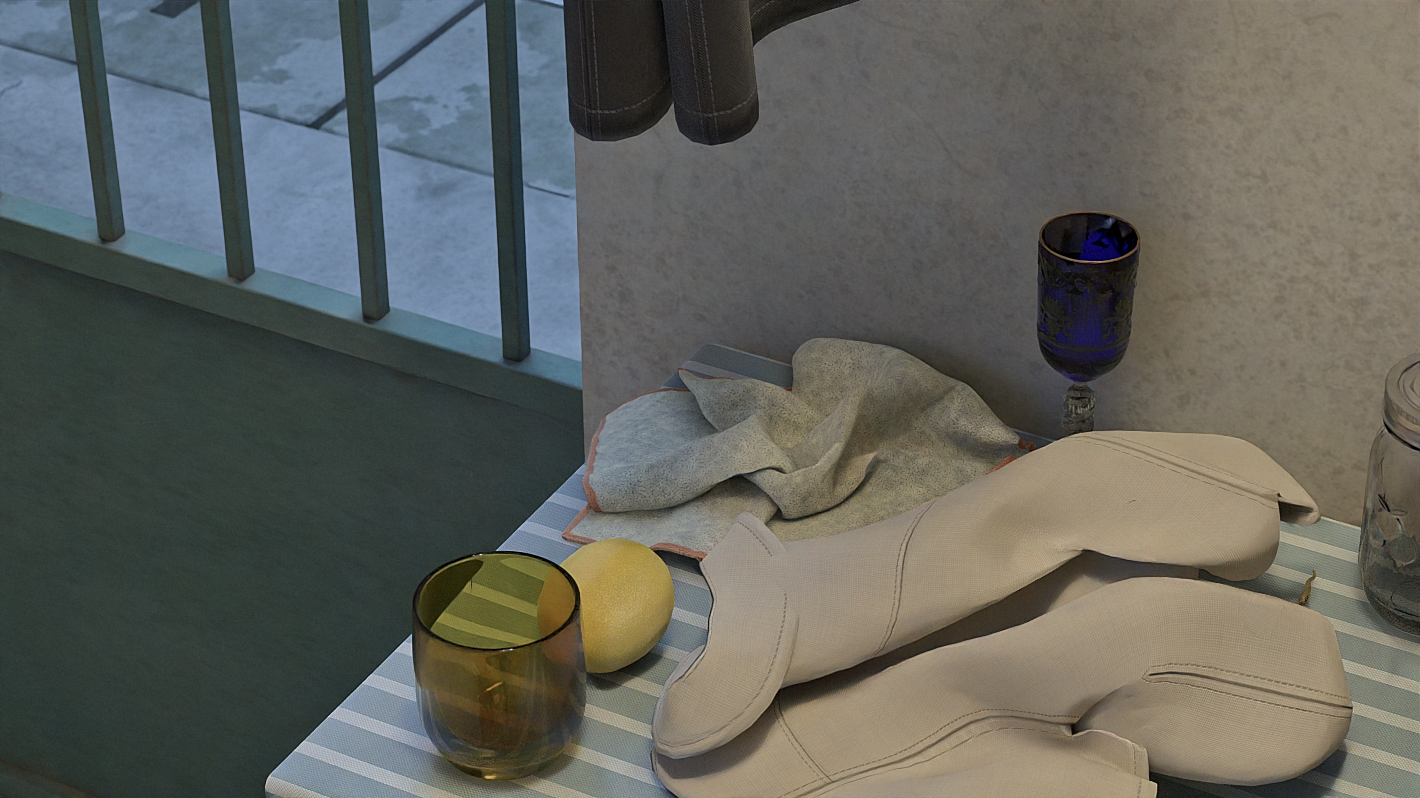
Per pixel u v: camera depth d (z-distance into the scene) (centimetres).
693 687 148.7
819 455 170.3
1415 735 154.5
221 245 353.8
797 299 181.9
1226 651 148.0
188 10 400.5
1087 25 164.0
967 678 151.0
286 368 234.2
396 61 390.6
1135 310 171.2
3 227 239.4
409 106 379.9
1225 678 148.1
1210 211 165.9
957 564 152.0
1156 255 168.9
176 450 244.4
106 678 262.3
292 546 243.4
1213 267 167.5
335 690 249.2
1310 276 165.0
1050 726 150.0
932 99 170.8
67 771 271.1
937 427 173.6
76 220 238.3
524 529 169.0
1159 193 166.9
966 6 167.0
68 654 263.1
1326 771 152.4
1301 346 167.3
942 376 173.3
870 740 151.8
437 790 151.9
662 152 181.4
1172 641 147.0
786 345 184.0
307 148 371.4
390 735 155.2
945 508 153.8
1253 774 147.2
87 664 262.6
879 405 171.0
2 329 247.3
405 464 233.1
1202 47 161.4
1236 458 158.0
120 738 265.3
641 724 155.8
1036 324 166.8
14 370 249.0
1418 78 156.5
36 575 260.1
